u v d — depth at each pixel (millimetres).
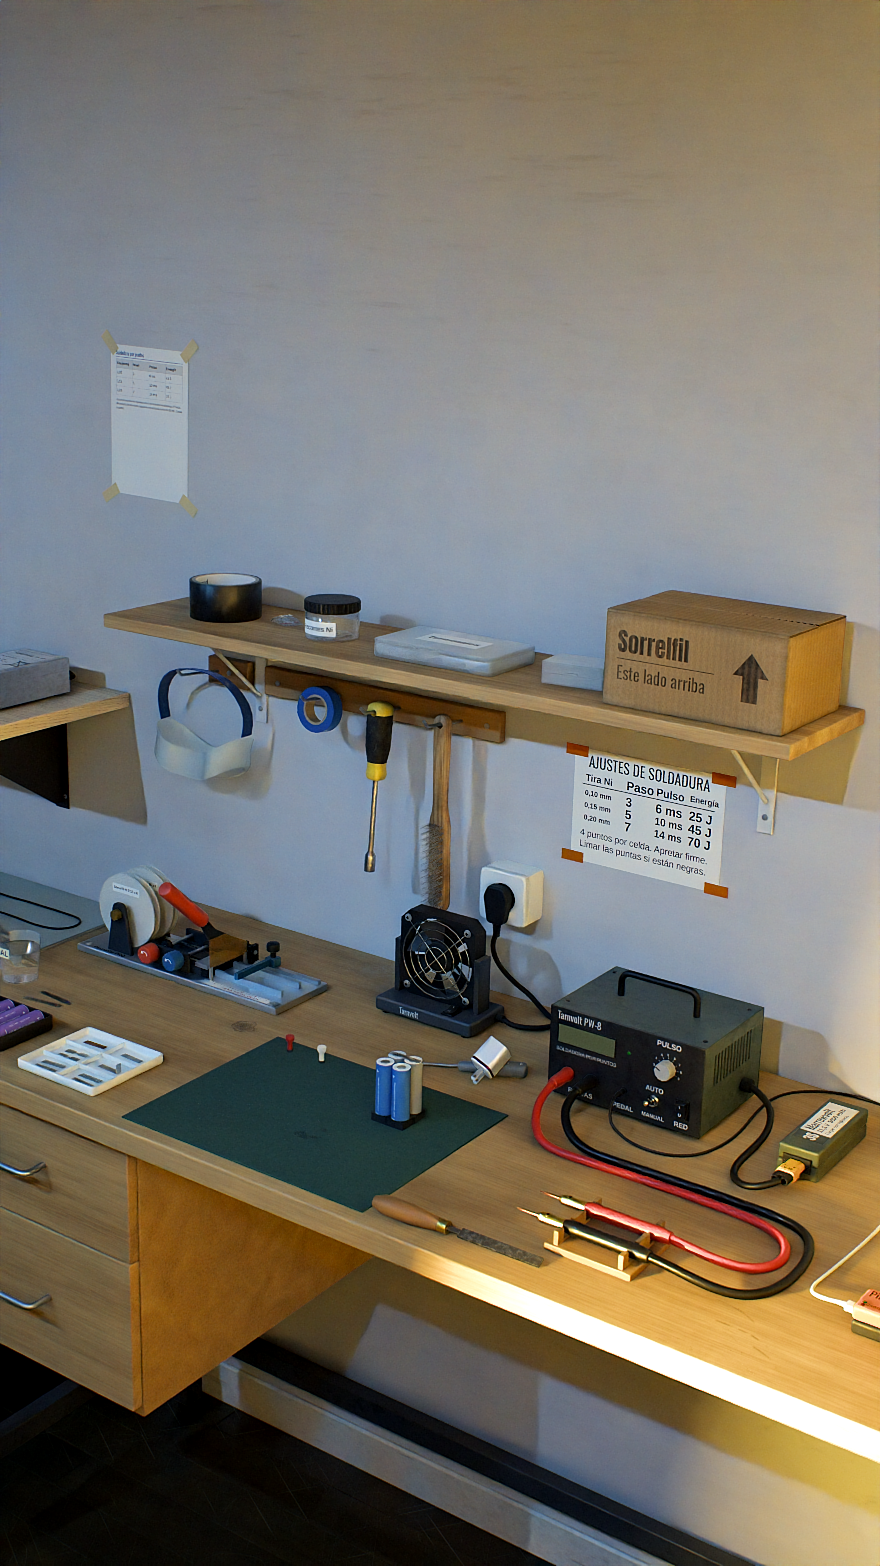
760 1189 1946
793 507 2069
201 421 2550
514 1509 2652
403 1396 2742
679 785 2232
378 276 2326
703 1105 2053
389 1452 2776
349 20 2267
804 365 2025
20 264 2685
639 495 2179
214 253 2471
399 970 2389
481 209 2218
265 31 2343
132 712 2755
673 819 2248
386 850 2527
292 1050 2258
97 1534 2665
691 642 1978
